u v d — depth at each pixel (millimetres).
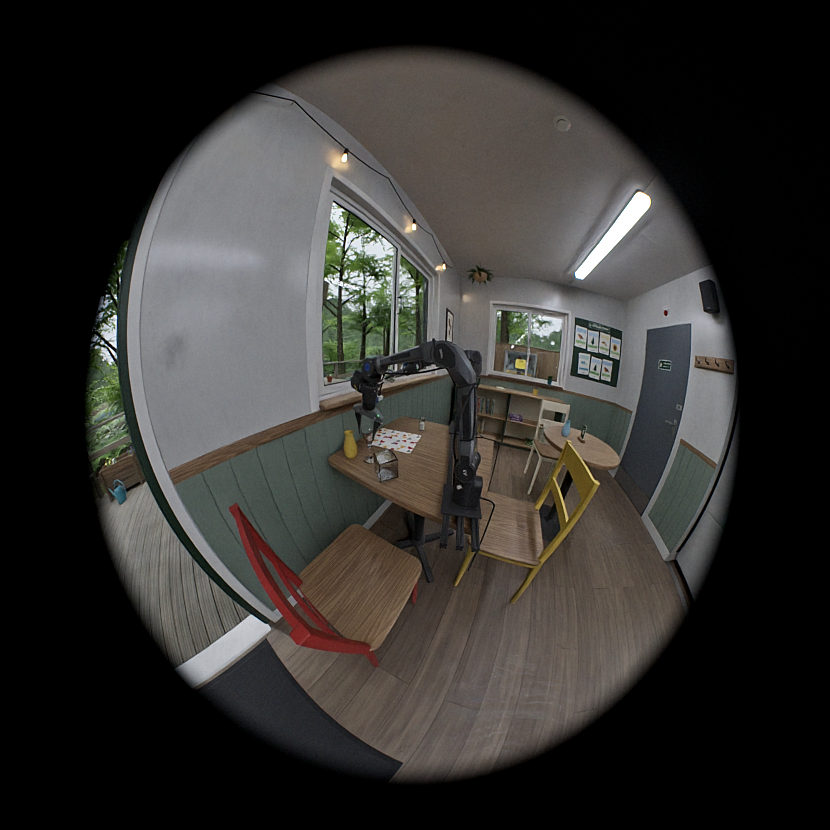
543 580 684
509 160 373
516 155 317
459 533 392
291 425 586
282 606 130
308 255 477
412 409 1560
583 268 1028
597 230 505
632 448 1086
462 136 300
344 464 694
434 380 1953
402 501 530
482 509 488
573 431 1067
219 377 315
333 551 582
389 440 919
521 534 652
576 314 1666
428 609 664
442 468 703
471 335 2615
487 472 670
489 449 851
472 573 855
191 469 234
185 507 197
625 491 1060
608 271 845
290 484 598
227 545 314
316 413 693
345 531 688
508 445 2459
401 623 588
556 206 557
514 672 259
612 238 425
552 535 966
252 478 443
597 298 1385
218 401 322
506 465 2006
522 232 1033
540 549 551
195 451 253
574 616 380
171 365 161
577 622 338
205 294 207
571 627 333
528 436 2496
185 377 210
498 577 797
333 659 352
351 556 577
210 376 286
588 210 401
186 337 190
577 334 1738
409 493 564
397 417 1342
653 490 587
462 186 707
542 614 490
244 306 337
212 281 212
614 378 1518
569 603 469
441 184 719
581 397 1911
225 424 350
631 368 1168
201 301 202
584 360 1768
